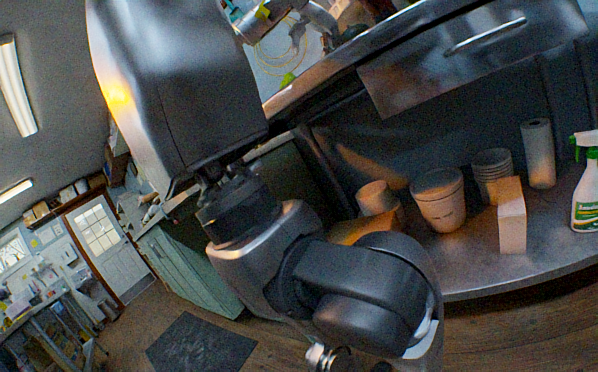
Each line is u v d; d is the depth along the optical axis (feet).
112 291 8.524
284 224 0.608
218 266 0.659
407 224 2.598
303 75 1.086
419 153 2.752
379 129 2.899
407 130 2.700
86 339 5.606
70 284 6.577
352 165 3.376
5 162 2.825
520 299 1.355
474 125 2.171
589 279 0.756
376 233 0.623
